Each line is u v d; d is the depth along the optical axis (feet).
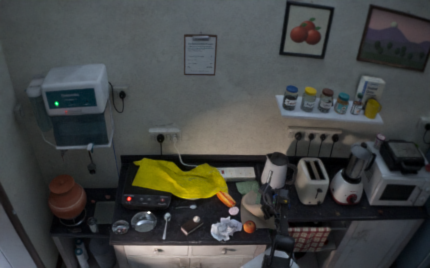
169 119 7.059
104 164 7.938
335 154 7.769
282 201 5.913
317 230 7.027
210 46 5.836
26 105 6.616
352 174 6.699
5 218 6.477
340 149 7.652
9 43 5.531
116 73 6.220
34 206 7.647
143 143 7.513
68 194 7.179
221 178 7.463
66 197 7.157
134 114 6.942
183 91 6.568
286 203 5.866
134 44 5.791
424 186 6.680
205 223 6.868
